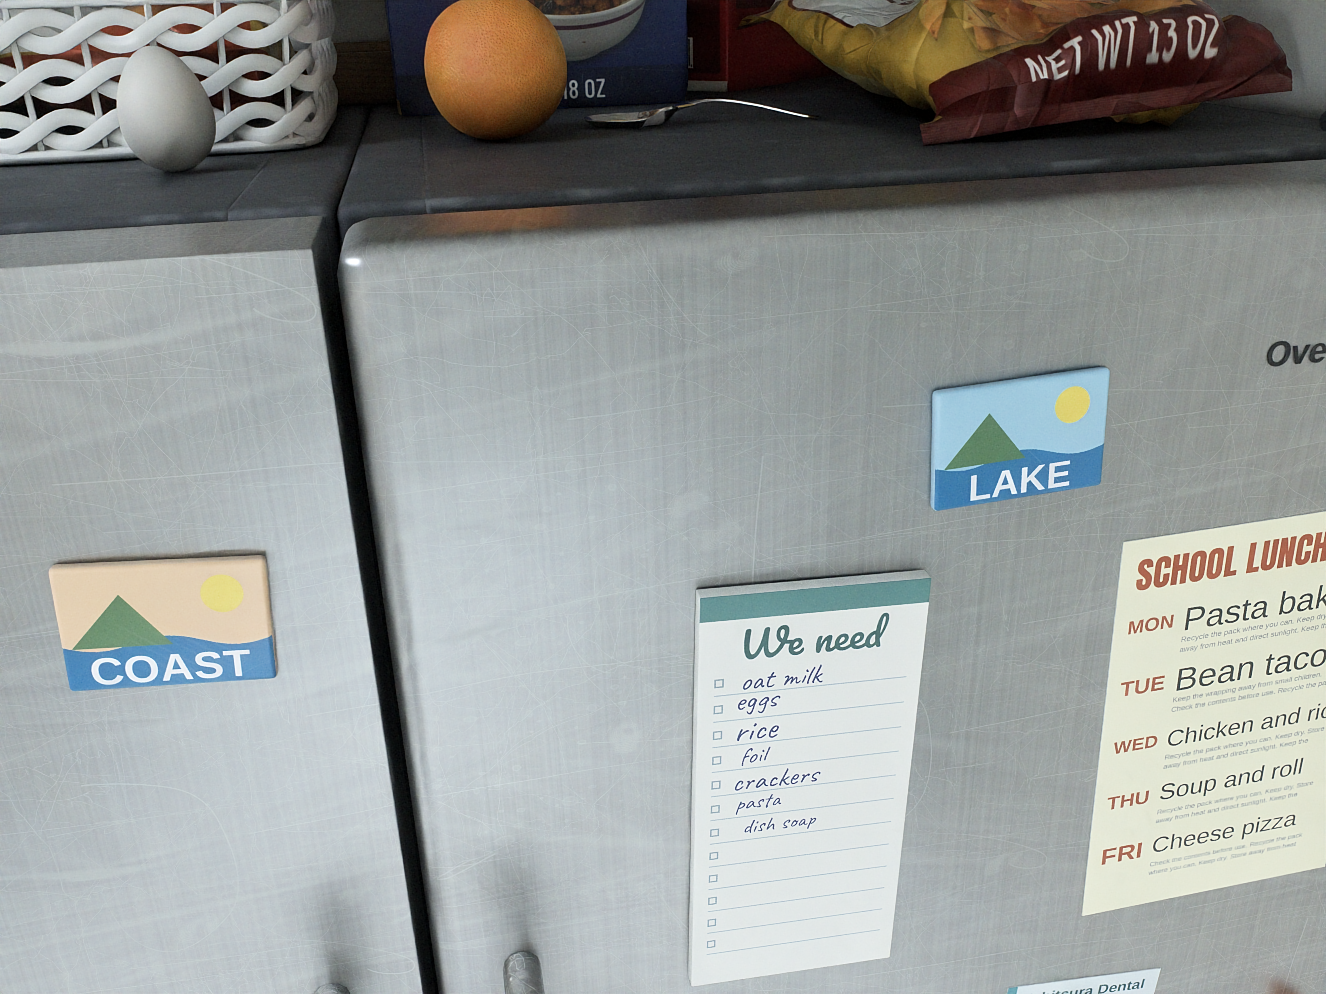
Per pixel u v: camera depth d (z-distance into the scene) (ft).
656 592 1.576
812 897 1.809
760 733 1.666
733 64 2.853
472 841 1.679
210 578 1.425
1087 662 1.768
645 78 2.629
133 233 1.423
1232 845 1.984
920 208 1.460
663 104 2.650
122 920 1.617
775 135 2.080
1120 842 1.929
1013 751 1.809
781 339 1.467
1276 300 1.583
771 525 1.569
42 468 1.354
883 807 1.765
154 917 1.626
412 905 1.751
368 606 1.546
